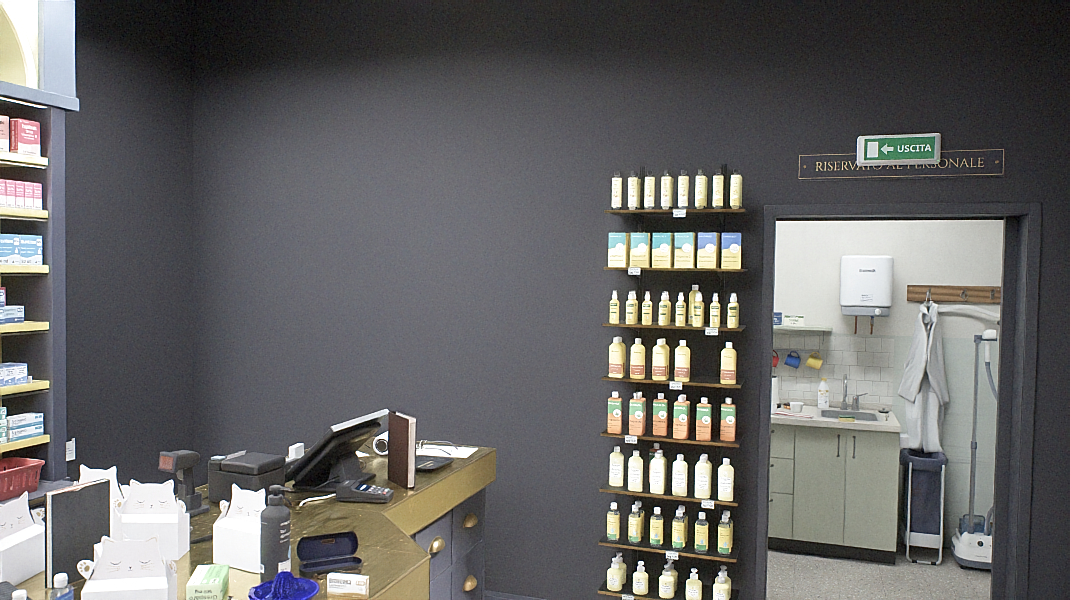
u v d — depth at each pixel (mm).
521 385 3962
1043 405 3236
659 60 3697
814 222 5638
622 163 3767
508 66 3937
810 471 5167
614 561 3593
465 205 4032
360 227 4231
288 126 4358
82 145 3876
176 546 2010
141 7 4192
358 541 2175
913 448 5357
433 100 4073
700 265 3428
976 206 3285
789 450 5205
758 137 3565
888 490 5020
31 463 3301
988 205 3270
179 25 4446
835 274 5603
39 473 3268
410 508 2614
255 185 4438
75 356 3869
